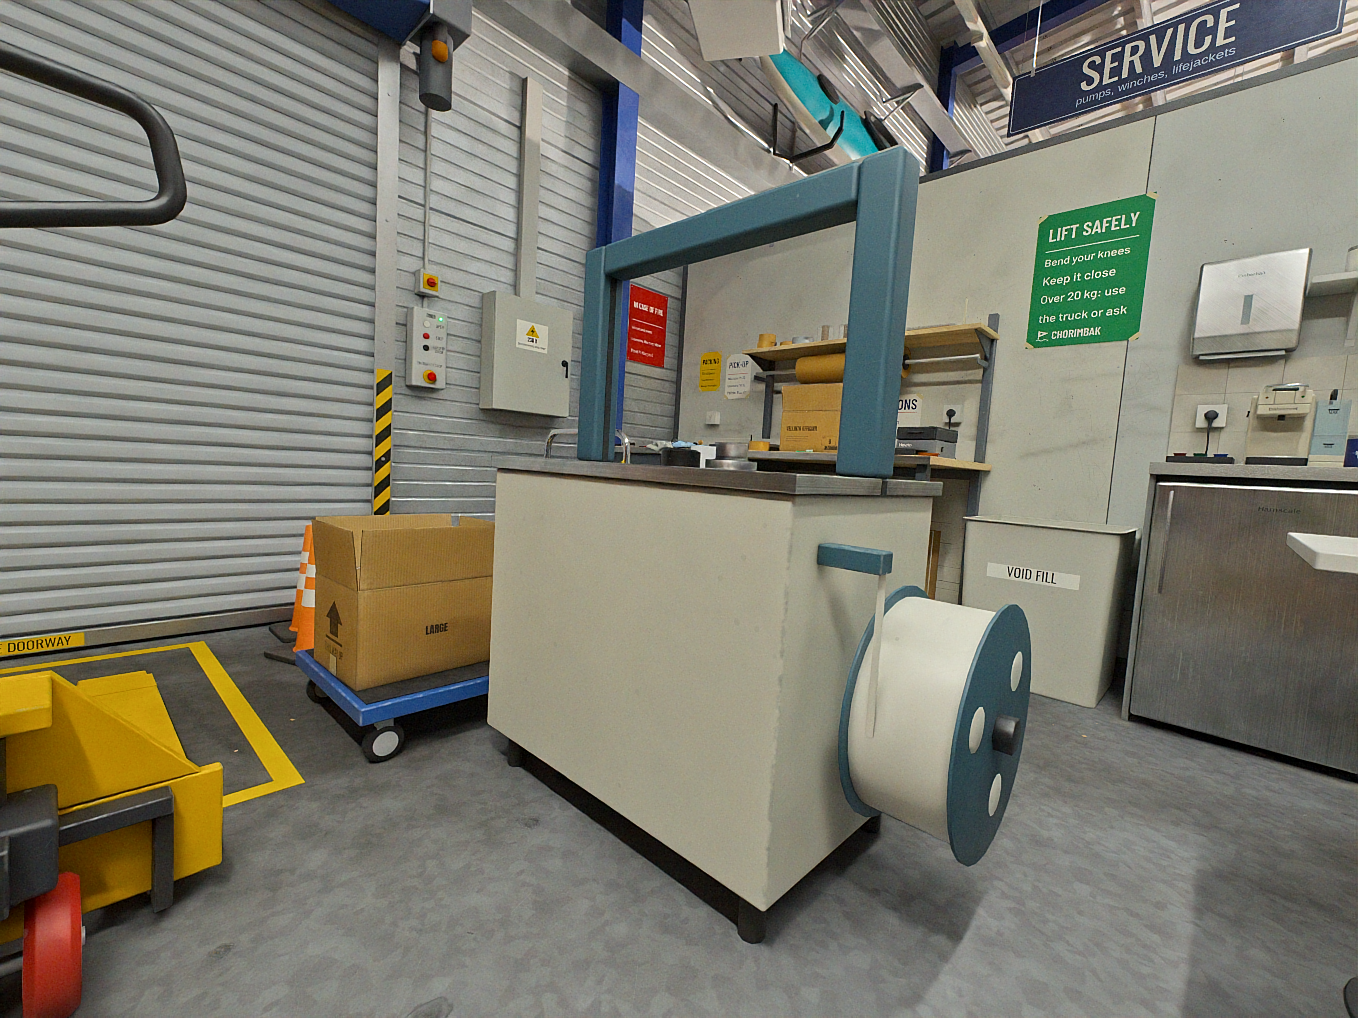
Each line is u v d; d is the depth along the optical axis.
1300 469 1.758
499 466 1.448
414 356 2.880
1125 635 2.536
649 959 0.956
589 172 3.617
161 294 2.219
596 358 1.595
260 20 2.366
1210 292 2.243
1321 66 2.140
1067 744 1.856
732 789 0.971
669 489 1.061
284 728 1.654
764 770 0.926
